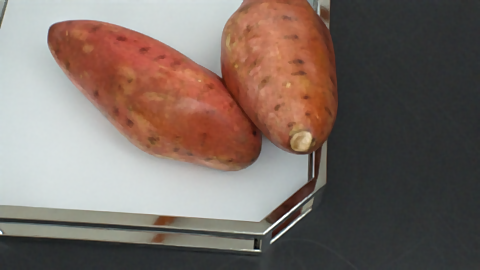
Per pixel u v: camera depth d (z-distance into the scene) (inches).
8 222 20.84
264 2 20.03
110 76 19.96
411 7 25.52
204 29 24.36
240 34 19.42
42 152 21.93
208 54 23.87
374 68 24.24
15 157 21.83
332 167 22.39
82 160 21.84
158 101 19.27
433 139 22.97
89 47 20.52
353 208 21.74
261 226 19.24
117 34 20.70
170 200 21.28
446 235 21.42
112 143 22.15
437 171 22.43
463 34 25.00
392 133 23.04
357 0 25.63
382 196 21.96
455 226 21.57
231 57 19.50
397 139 22.94
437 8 25.52
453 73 24.21
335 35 24.86
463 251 21.20
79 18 24.41
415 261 21.00
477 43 24.83
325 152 20.38
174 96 19.27
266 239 19.77
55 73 23.32
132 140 20.45
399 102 23.61
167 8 24.74
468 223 21.63
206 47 24.00
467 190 22.15
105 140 22.19
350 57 24.43
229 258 20.87
